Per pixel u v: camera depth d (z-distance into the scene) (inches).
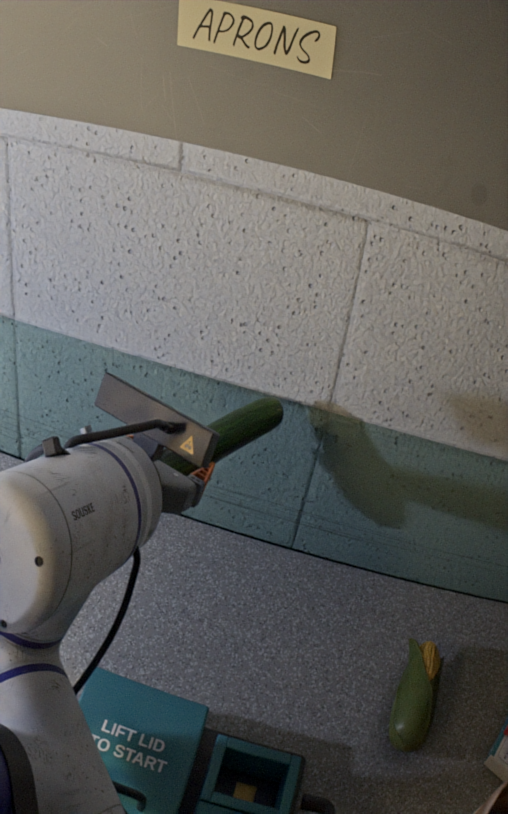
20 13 15.17
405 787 23.88
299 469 33.49
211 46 13.66
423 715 24.39
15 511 18.09
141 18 14.06
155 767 24.07
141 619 32.64
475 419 27.76
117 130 29.96
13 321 37.48
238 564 34.79
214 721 28.12
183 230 30.68
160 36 14.06
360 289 28.08
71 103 15.66
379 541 33.18
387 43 11.96
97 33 14.63
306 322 29.90
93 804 16.55
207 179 29.24
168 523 37.16
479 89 11.37
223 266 30.58
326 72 12.80
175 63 14.19
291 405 32.18
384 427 30.39
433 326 27.03
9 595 18.24
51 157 31.95
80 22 14.68
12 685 19.33
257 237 29.24
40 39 15.26
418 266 26.29
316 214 27.58
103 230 32.48
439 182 12.60
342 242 27.53
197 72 14.07
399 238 26.23
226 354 32.50
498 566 30.26
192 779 25.26
